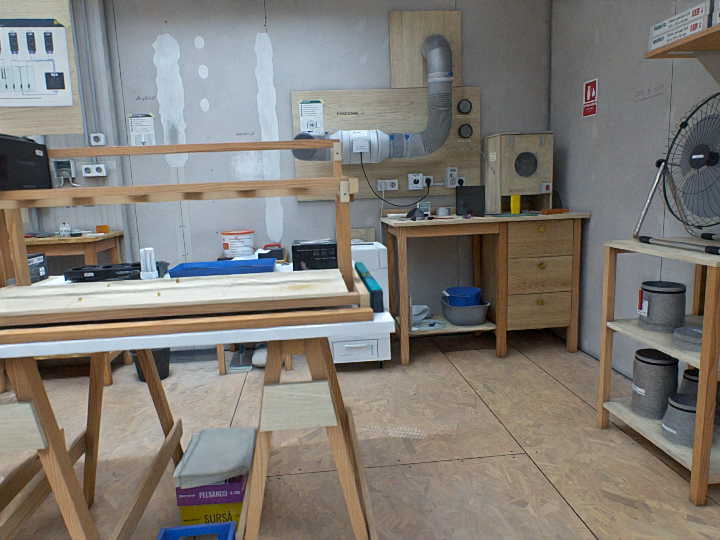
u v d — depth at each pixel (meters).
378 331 0.968
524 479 1.794
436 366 2.942
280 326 0.960
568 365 2.868
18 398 1.014
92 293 1.113
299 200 3.261
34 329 0.938
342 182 1.132
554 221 2.926
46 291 1.160
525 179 3.105
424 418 2.296
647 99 2.376
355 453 1.485
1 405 0.998
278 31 3.102
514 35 3.237
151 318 1.068
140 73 3.067
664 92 2.261
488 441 2.068
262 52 3.112
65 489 1.054
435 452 2.001
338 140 1.316
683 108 2.153
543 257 2.955
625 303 2.635
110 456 2.071
